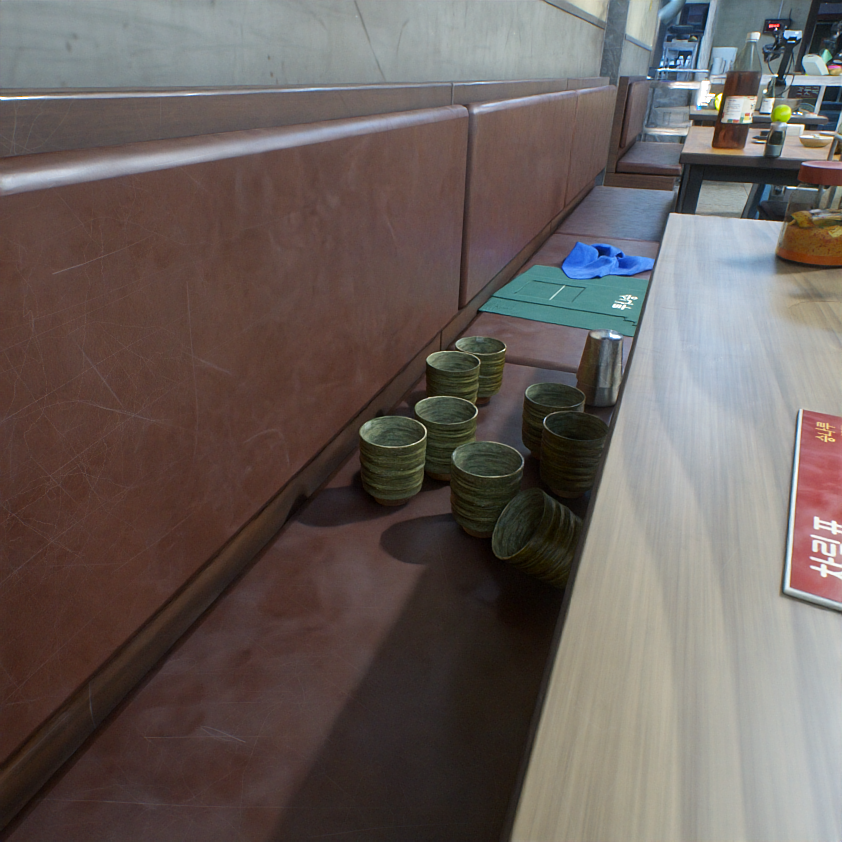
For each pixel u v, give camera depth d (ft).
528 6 5.569
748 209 15.370
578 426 2.885
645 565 1.047
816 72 20.098
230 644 2.071
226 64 2.148
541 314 4.960
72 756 1.748
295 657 2.032
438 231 3.457
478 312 5.079
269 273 2.028
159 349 1.630
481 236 4.280
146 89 1.664
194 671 1.977
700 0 29.836
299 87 2.250
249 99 1.993
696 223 3.476
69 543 1.472
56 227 1.299
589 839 0.673
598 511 1.172
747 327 2.055
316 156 2.168
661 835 0.679
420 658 2.041
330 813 1.615
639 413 1.516
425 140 3.055
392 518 2.669
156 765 1.715
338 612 2.203
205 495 1.920
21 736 1.447
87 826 1.579
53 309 1.325
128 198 1.455
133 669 1.957
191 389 1.773
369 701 1.899
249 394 2.042
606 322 4.837
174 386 1.706
